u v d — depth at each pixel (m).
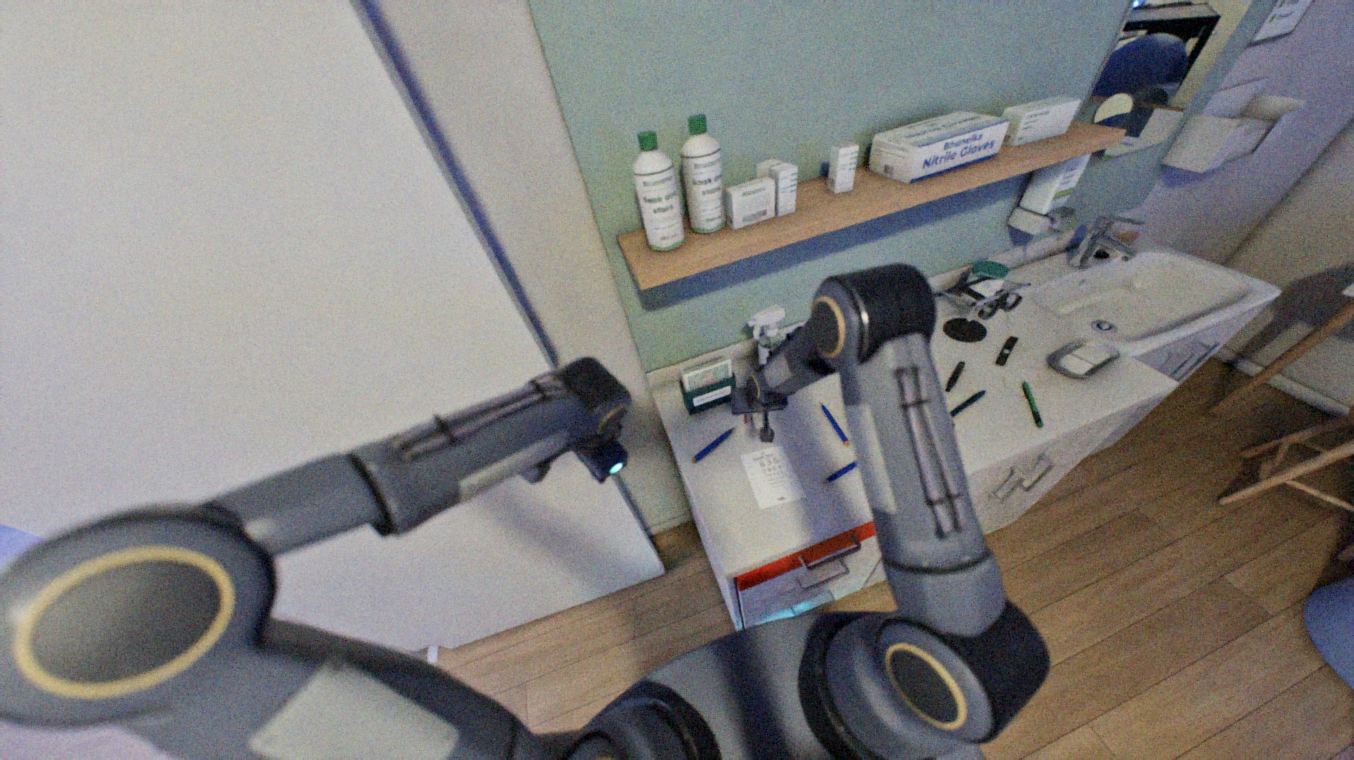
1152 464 1.567
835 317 0.349
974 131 0.707
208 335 0.519
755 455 0.887
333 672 0.210
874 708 0.380
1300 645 1.119
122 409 0.549
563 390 0.365
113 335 0.485
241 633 0.186
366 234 0.495
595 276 0.832
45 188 0.380
